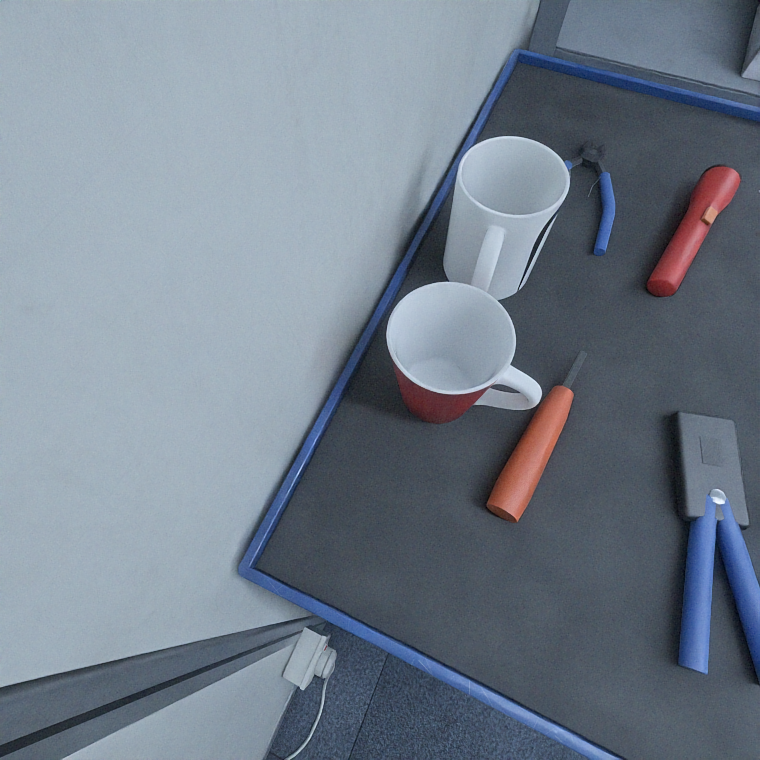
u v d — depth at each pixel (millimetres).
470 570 362
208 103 162
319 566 363
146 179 150
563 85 595
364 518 378
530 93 589
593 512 379
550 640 342
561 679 333
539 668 335
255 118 188
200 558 304
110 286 152
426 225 491
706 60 643
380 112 303
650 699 328
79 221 134
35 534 163
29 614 176
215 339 221
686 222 472
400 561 365
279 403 329
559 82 597
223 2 153
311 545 370
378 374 431
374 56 266
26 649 182
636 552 367
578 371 431
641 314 456
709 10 688
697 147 548
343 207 304
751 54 620
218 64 160
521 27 645
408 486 388
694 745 318
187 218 173
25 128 112
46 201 123
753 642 332
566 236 496
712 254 485
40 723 203
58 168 123
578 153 546
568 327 450
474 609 351
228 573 366
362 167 309
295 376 339
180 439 226
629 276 474
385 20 262
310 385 378
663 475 391
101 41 121
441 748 1098
